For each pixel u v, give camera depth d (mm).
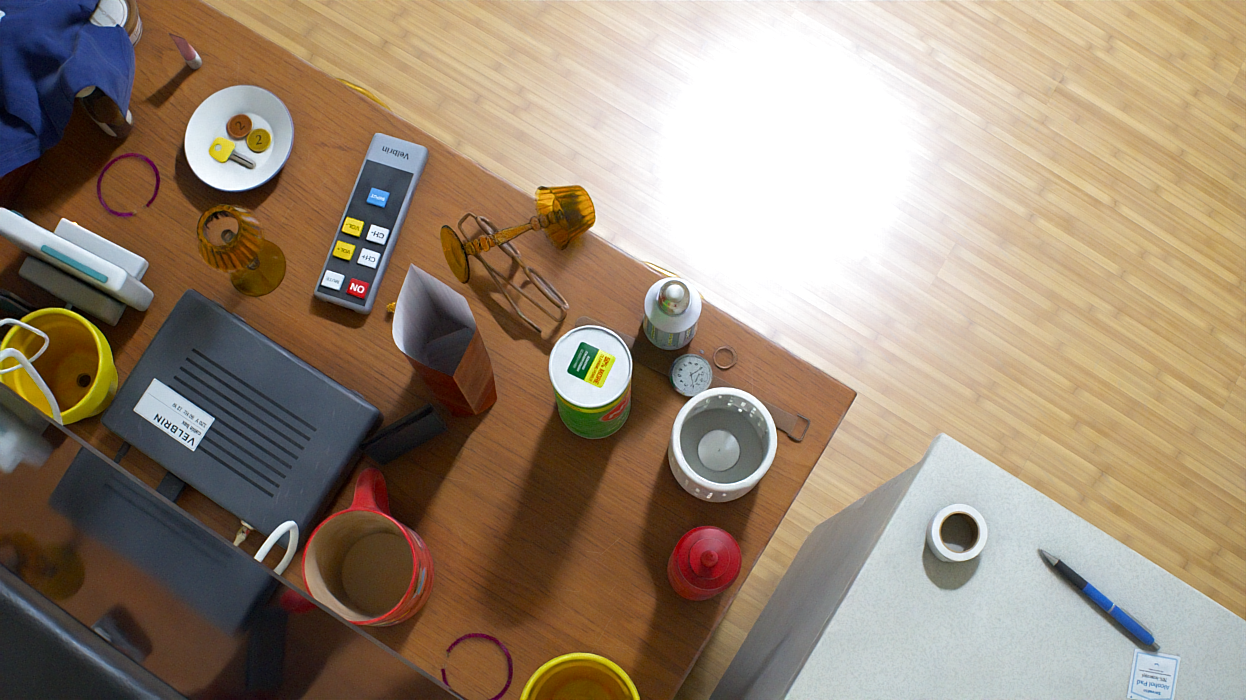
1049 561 1267
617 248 1367
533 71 2313
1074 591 1266
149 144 1385
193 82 1398
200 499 1317
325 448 1285
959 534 1276
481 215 1372
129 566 401
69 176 1378
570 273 1361
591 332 1170
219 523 1313
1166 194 2282
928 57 2324
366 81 2309
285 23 2329
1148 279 2254
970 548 1249
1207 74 2325
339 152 1384
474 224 1370
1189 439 2204
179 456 1283
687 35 2327
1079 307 2244
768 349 1348
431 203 1374
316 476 1280
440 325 1339
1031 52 2328
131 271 1339
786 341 2230
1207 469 2194
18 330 1253
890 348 2229
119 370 1341
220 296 1355
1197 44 2335
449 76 2311
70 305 1338
